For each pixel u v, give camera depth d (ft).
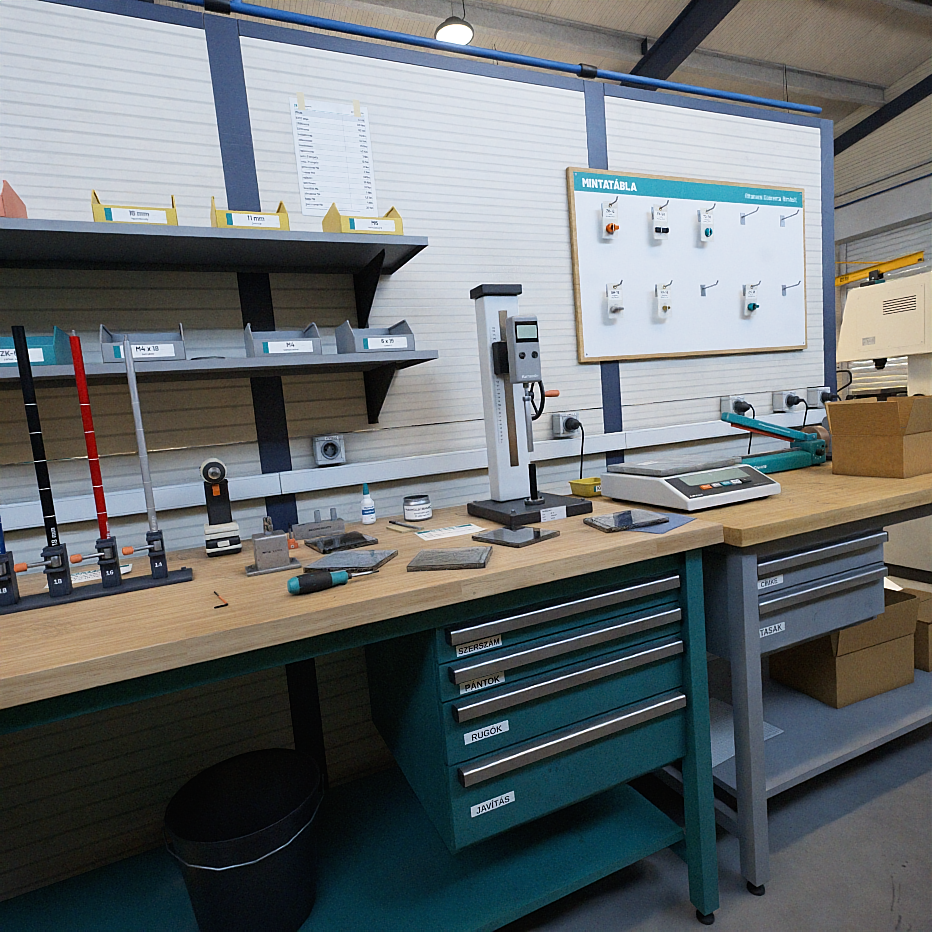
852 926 4.286
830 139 7.955
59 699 2.655
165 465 4.954
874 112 26.953
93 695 2.707
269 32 5.078
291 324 5.294
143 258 4.677
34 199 4.489
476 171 5.924
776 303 7.660
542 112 6.183
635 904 4.601
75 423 4.678
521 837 4.485
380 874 4.248
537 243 6.255
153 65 4.751
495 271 6.079
